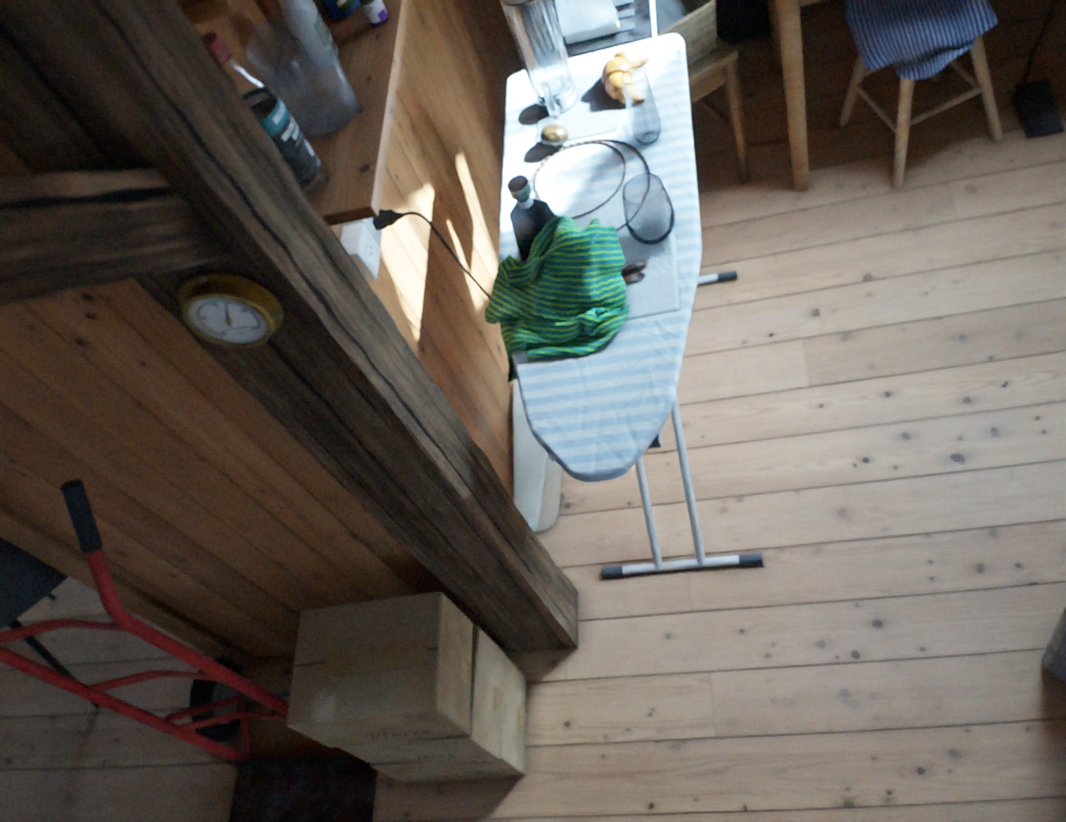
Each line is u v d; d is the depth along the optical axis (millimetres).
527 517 2320
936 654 2004
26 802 2458
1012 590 2025
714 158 2936
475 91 2662
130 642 2627
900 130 2544
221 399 1435
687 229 1653
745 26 3119
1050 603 1989
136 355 1343
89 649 2656
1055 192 2511
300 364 1274
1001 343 2331
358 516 1768
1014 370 2285
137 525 1817
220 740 2295
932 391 2319
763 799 1956
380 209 1717
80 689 1828
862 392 2372
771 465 2339
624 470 1450
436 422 1524
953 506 2157
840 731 1980
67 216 843
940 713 1942
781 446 2358
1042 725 1875
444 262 2200
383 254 1851
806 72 3012
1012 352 2310
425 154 2175
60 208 838
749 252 2705
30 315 1270
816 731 1994
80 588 2781
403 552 1904
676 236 1652
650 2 2031
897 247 2567
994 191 2569
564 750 2125
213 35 1162
